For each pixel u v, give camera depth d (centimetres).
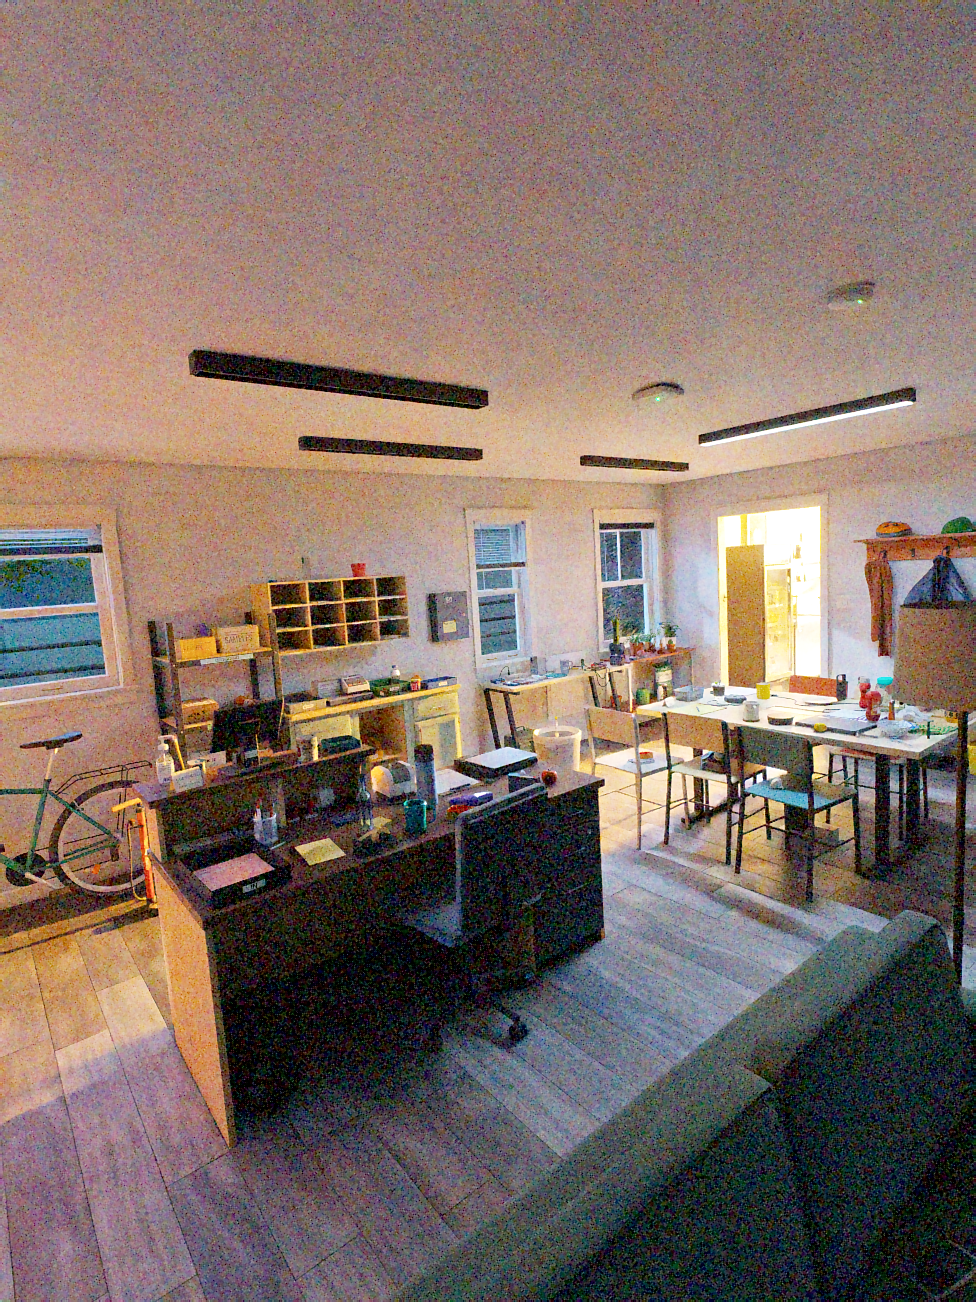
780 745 332.3
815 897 329.8
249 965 269.0
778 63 104.6
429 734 482.8
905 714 357.4
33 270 156.4
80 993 288.3
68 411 279.4
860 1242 114.9
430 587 532.4
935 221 159.8
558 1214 89.9
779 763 335.3
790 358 267.3
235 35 92.9
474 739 567.8
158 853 235.6
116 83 100.3
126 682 401.4
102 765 397.5
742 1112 105.7
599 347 238.7
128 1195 190.8
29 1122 219.4
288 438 359.8
